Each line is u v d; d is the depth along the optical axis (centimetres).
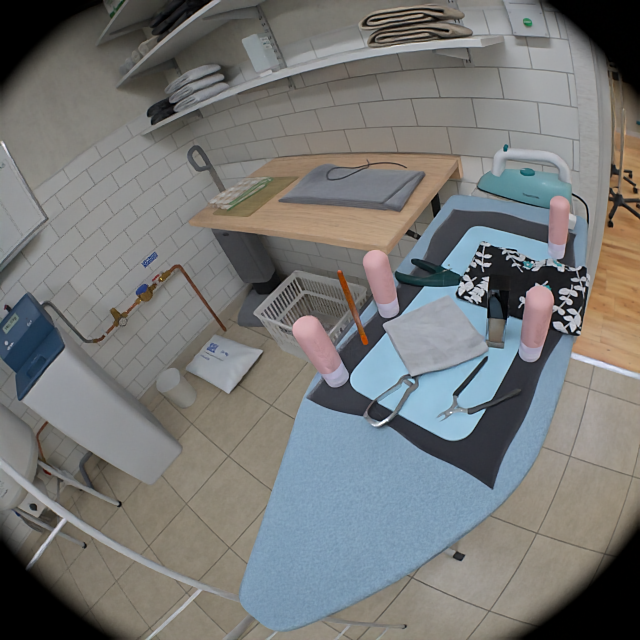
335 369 51.4
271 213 103.5
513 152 68.6
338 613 86.0
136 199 157.2
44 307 132.3
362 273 174.7
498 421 40.8
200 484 143.1
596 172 66.3
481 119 81.3
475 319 53.6
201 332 211.1
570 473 92.6
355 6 72.3
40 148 108.3
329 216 90.2
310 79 104.7
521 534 85.6
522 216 68.6
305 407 53.5
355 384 53.0
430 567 90.1
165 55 110.1
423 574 89.0
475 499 34.8
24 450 99.1
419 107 91.0
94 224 143.5
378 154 113.4
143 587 105.4
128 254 162.7
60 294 138.0
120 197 150.1
